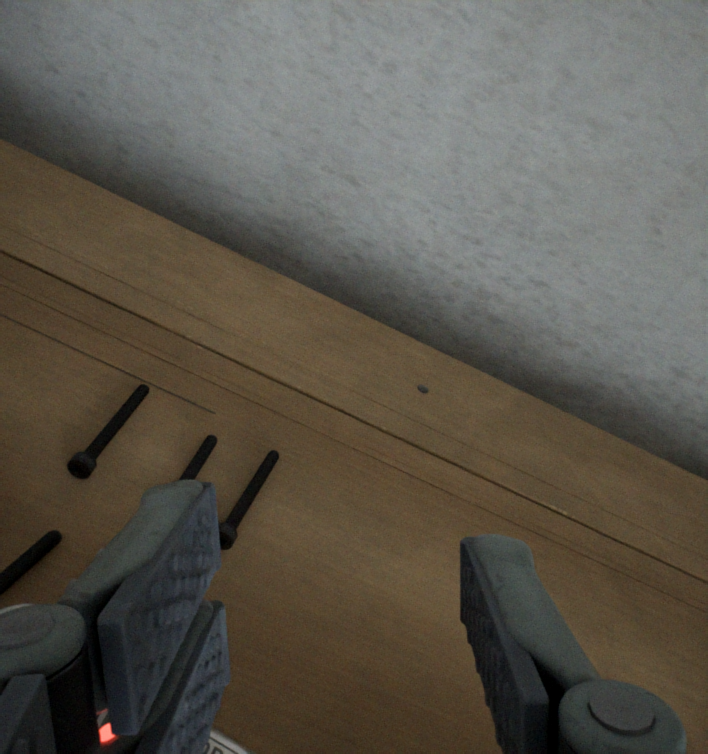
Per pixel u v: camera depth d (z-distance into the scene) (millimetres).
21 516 210
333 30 463
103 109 520
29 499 216
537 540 307
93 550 212
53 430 241
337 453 296
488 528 300
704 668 288
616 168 479
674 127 459
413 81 472
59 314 290
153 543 105
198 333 321
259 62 482
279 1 460
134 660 89
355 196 522
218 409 286
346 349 366
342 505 273
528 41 447
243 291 367
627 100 455
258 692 199
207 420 278
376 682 218
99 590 93
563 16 436
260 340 338
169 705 108
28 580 196
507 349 569
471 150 489
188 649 121
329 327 376
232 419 284
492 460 342
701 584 335
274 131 506
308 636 220
